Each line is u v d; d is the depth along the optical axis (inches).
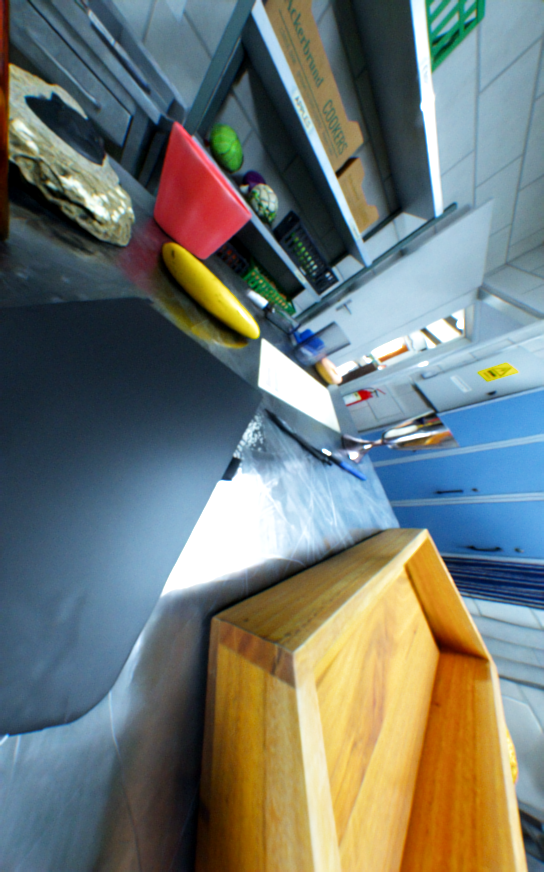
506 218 56.49
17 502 2.41
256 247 58.55
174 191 8.92
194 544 4.14
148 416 4.12
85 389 3.54
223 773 2.53
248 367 9.57
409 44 26.66
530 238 61.52
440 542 39.07
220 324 9.72
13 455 2.57
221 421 5.55
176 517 3.56
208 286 8.10
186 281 8.14
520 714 35.97
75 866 1.97
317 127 32.30
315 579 4.94
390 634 6.57
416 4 23.91
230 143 33.43
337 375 19.27
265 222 43.27
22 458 2.61
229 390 6.52
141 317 5.35
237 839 2.20
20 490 2.47
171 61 33.45
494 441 39.90
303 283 53.62
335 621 3.32
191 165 8.11
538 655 36.23
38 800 2.00
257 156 43.23
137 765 2.47
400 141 38.36
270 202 40.03
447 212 42.09
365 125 40.63
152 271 7.88
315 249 47.82
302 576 5.21
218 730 2.77
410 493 45.27
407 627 7.49
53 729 2.22
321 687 4.13
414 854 3.67
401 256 63.61
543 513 32.78
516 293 61.93
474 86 37.53
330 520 8.09
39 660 2.02
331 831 1.99
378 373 131.25
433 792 4.41
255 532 5.32
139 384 4.33
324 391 16.73
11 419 2.72
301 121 30.73
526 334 56.86
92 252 6.13
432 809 4.17
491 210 50.06
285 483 7.22
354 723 4.25
